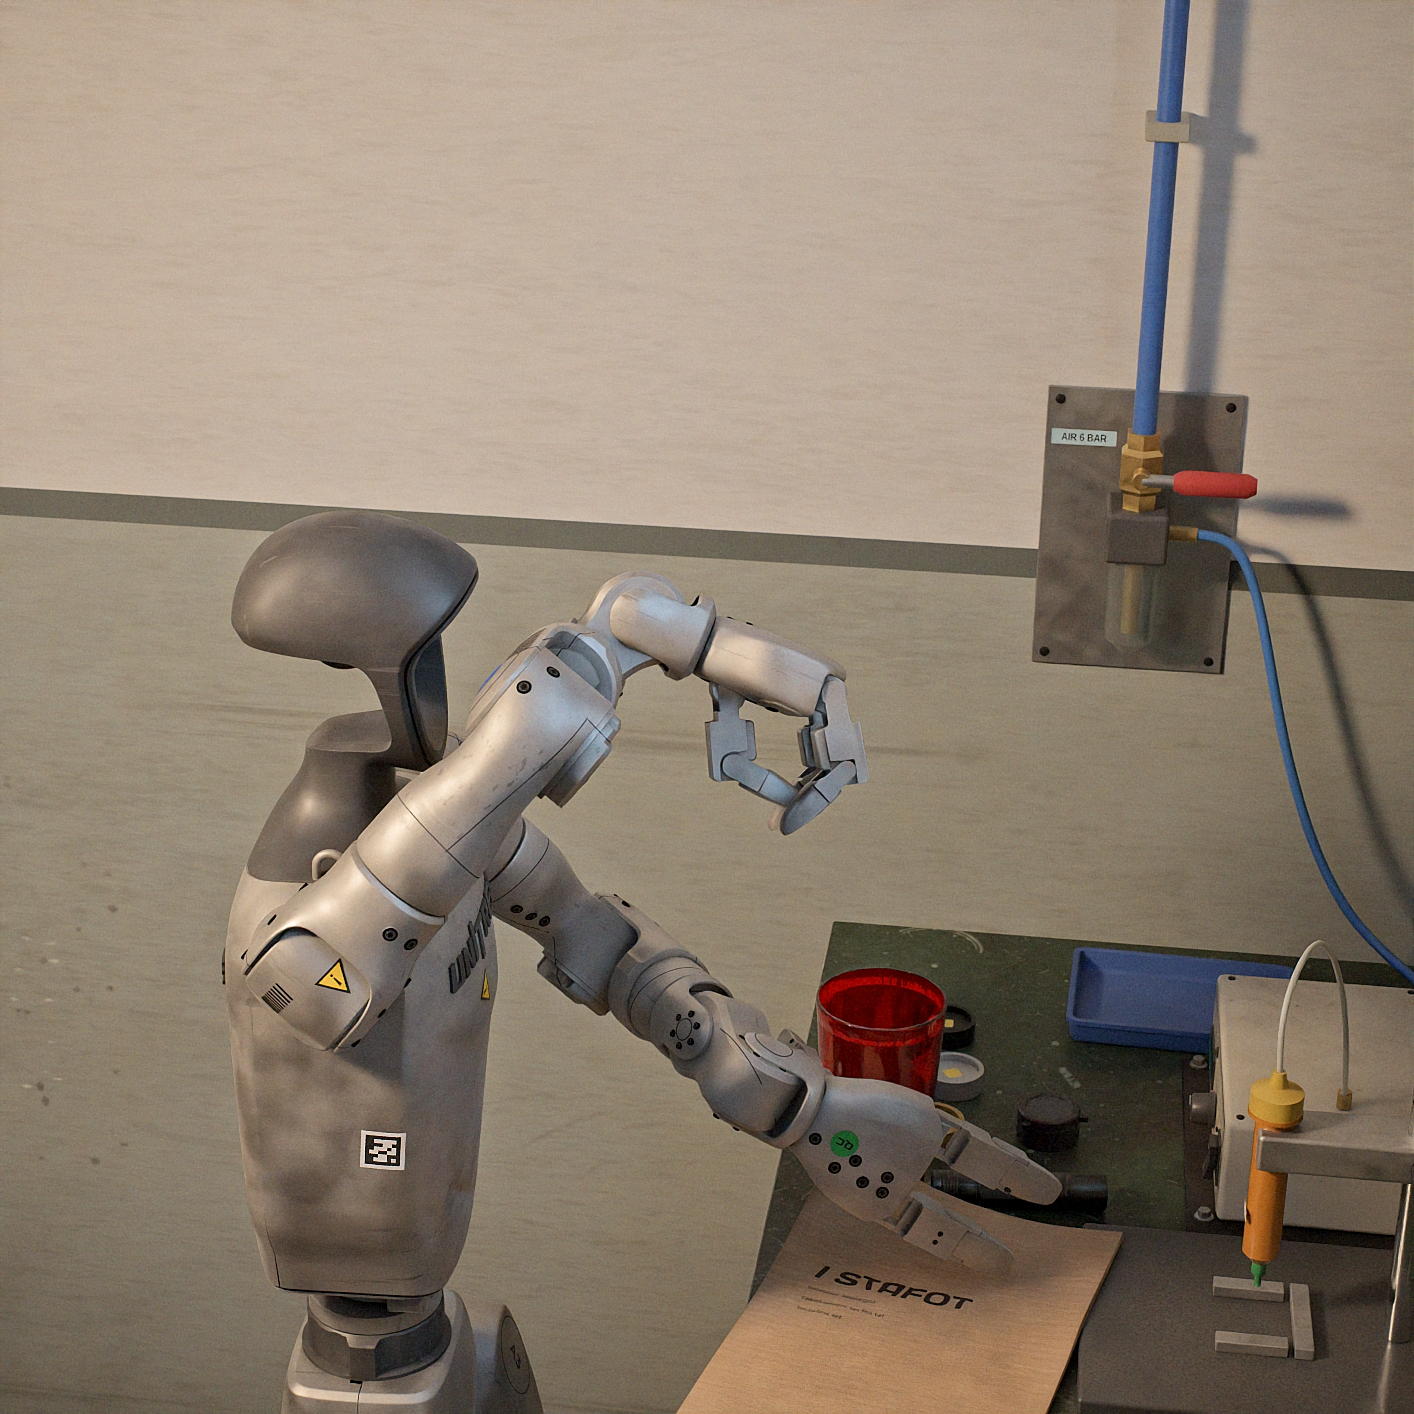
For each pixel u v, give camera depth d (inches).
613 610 64.62
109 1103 100.74
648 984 72.24
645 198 85.33
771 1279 72.83
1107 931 92.47
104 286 88.92
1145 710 89.32
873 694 90.45
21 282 89.27
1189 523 86.61
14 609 93.73
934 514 87.85
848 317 85.83
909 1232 70.79
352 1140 64.82
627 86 84.11
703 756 92.15
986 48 82.17
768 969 94.82
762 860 93.29
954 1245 71.07
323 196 86.76
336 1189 65.46
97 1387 105.72
